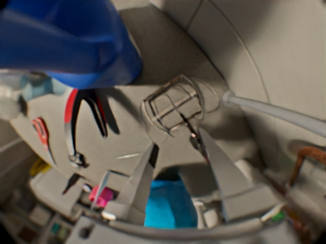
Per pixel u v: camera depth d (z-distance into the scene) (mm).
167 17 137
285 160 165
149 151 102
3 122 274
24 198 455
